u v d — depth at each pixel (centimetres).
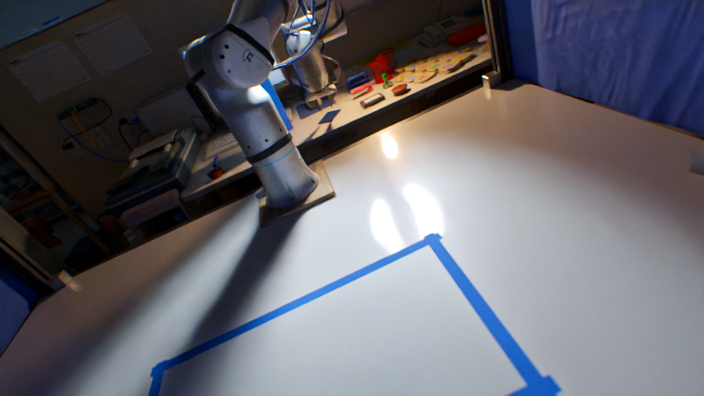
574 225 60.0
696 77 61.9
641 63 69.9
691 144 64.8
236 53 72.9
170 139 172.7
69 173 208.8
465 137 94.4
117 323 84.6
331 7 113.9
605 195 62.7
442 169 86.6
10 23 380.1
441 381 47.9
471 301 55.7
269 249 86.2
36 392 75.6
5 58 177.4
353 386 51.8
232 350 65.3
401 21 208.4
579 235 58.1
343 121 146.9
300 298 69.5
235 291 78.3
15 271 103.4
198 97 197.9
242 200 112.3
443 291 59.0
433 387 47.7
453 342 51.6
